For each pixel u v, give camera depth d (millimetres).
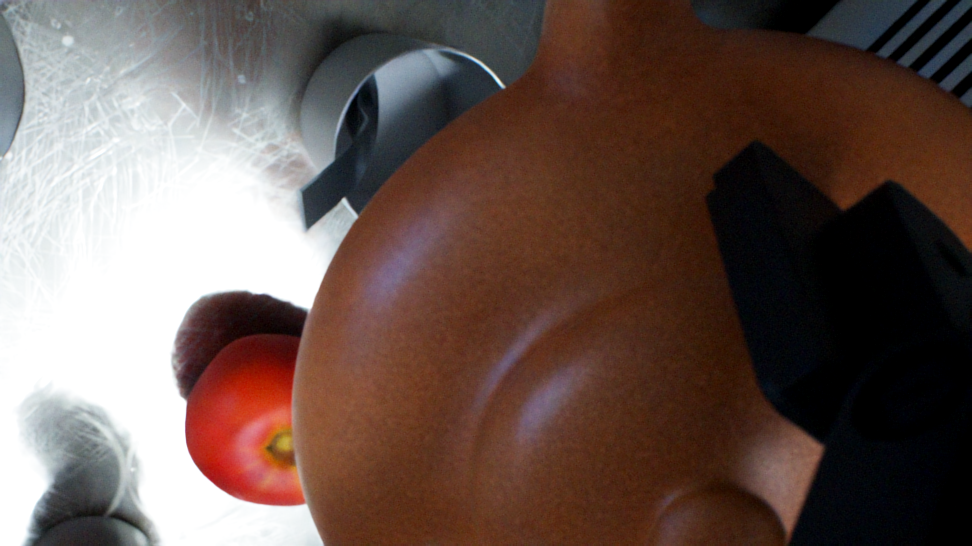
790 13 436
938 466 98
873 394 109
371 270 163
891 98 151
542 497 153
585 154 151
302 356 175
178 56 408
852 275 125
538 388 151
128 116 413
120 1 399
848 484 104
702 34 153
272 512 485
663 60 150
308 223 336
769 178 132
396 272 161
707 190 149
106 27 401
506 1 418
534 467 153
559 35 152
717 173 138
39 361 444
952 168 151
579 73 152
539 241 153
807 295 117
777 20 436
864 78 151
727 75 150
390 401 165
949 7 366
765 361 118
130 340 446
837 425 109
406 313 161
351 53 390
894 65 155
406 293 160
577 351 149
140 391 454
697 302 146
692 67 151
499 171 154
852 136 149
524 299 155
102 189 422
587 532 153
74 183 420
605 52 150
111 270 434
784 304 118
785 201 131
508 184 154
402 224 160
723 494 141
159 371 452
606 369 147
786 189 134
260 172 428
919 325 115
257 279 444
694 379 145
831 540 103
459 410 162
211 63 411
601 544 154
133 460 466
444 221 157
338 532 180
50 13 397
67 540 455
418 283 159
